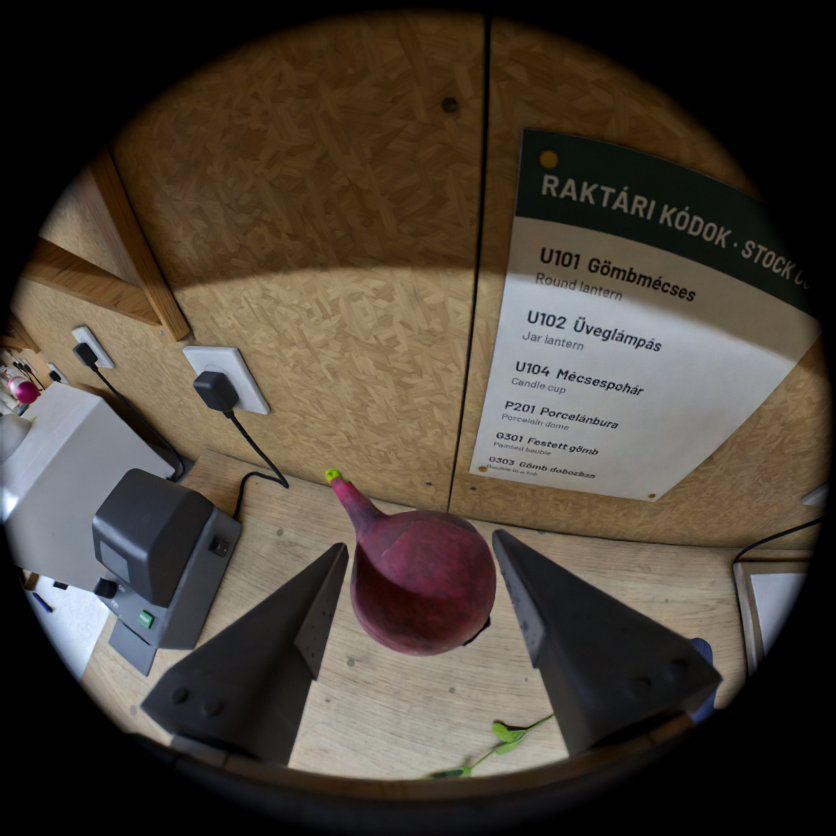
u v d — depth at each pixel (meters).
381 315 0.165
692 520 0.242
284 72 0.065
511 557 0.092
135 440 0.410
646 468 0.198
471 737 0.188
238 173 0.105
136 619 0.195
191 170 0.103
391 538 0.111
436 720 0.203
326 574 0.093
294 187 0.111
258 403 0.261
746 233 0.062
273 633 0.061
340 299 0.162
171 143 0.088
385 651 0.255
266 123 0.084
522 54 0.050
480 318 0.150
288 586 0.084
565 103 0.060
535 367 0.161
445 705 0.213
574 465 0.221
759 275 0.071
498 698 0.213
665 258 0.090
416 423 0.236
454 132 0.081
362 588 0.103
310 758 0.171
